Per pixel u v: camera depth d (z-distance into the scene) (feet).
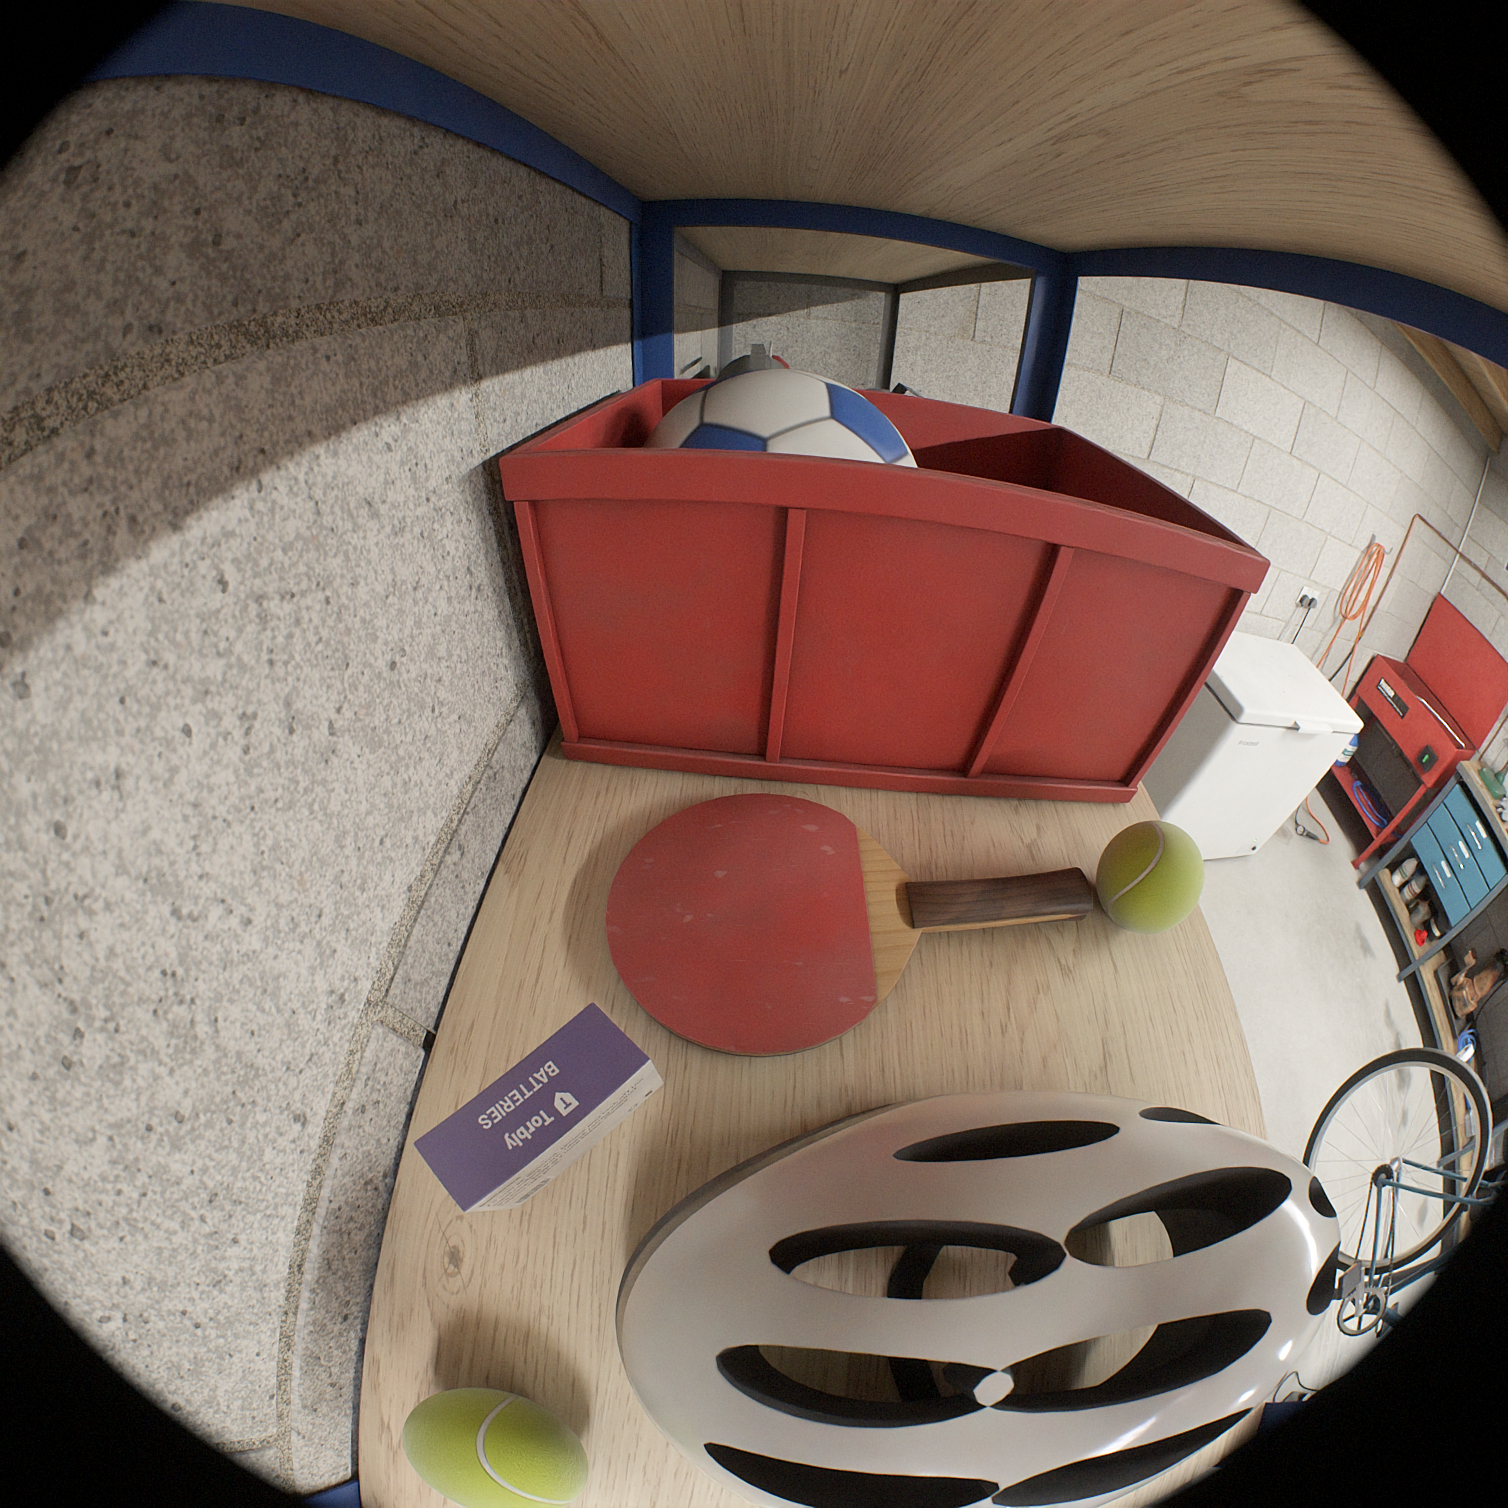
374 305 0.438
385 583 0.583
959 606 0.810
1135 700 0.880
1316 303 2.285
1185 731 4.578
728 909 0.834
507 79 0.359
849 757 1.061
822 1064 0.674
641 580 0.847
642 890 0.862
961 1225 0.264
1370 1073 1.462
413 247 0.455
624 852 0.959
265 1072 0.333
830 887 0.860
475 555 0.806
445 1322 0.316
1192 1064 0.579
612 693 1.016
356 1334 0.249
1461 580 3.116
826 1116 0.612
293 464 0.390
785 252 2.366
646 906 0.839
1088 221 0.790
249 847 0.375
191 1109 0.222
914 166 0.759
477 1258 0.410
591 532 0.797
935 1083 0.640
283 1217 0.267
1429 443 2.450
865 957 0.760
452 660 0.771
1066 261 1.190
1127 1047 0.634
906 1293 0.391
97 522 0.188
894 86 0.409
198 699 0.316
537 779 1.086
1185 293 2.906
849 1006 0.701
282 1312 0.176
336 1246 0.319
